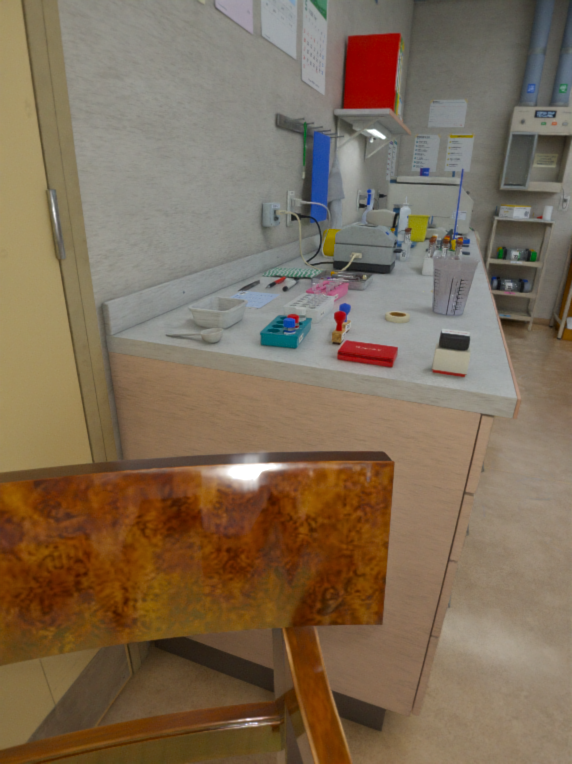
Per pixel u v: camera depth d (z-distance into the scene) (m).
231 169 1.192
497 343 0.848
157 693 1.063
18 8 0.562
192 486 0.357
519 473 1.944
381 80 1.962
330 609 0.394
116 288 0.850
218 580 0.377
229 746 0.456
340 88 2.007
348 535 0.379
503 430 2.291
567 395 2.704
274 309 1.029
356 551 0.383
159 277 0.972
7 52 0.560
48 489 0.335
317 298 1.017
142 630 0.376
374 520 0.377
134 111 0.814
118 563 0.359
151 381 0.837
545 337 3.773
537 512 1.708
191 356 0.785
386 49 1.911
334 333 0.808
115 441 0.919
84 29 0.678
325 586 0.389
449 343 0.680
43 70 0.613
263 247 1.477
